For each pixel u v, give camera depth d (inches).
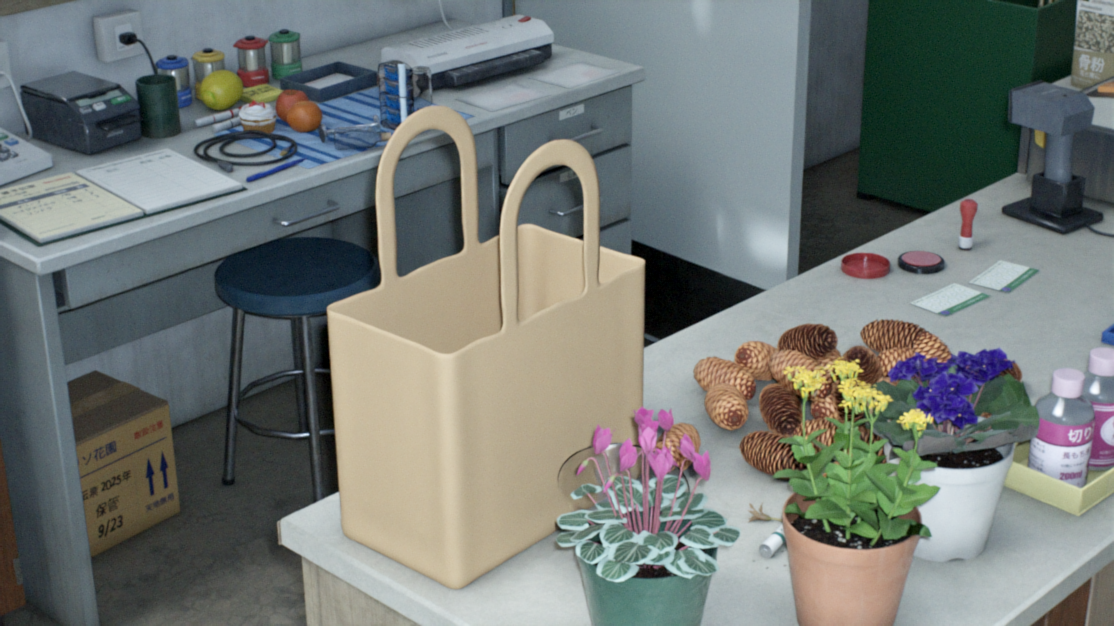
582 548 57.87
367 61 145.47
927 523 65.42
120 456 129.55
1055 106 94.26
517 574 65.66
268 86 137.80
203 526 133.78
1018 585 64.64
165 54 137.30
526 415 65.03
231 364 135.65
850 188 198.66
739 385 77.06
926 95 185.53
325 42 148.35
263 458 143.31
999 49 177.80
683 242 155.28
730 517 69.21
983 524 65.65
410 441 63.62
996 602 63.65
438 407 61.85
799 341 78.39
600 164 143.12
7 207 114.34
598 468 58.66
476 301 70.80
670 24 148.86
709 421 76.50
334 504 70.43
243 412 150.68
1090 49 171.64
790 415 74.69
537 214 139.35
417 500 64.44
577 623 62.73
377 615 67.27
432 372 61.49
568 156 62.89
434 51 137.72
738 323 85.66
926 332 81.59
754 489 71.16
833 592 60.12
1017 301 87.69
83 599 118.58
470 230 69.39
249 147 125.94
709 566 57.58
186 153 125.00
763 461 71.43
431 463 63.19
